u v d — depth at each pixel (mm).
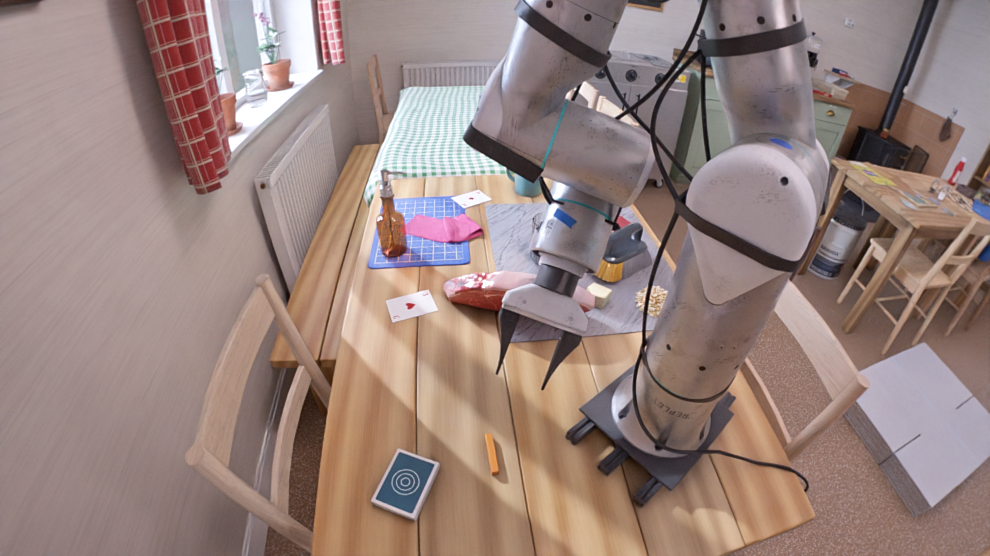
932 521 982
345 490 504
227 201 1041
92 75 478
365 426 586
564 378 675
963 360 1609
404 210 1055
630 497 516
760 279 330
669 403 489
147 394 646
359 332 732
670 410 495
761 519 472
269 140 1324
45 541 337
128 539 500
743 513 483
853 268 2269
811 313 653
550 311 557
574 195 537
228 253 1050
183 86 609
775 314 1895
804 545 1014
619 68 2254
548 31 363
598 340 743
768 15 287
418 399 631
